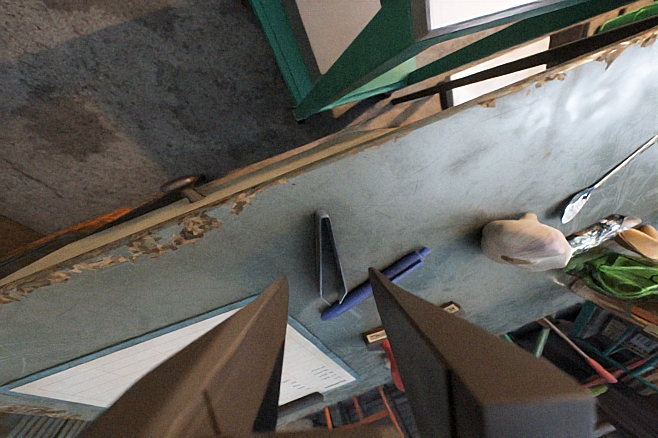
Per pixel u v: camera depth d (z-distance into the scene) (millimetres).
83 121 638
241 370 58
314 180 128
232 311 171
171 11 559
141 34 569
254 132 762
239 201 125
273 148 808
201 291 156
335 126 816
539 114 140
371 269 108
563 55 344
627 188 212
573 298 357
